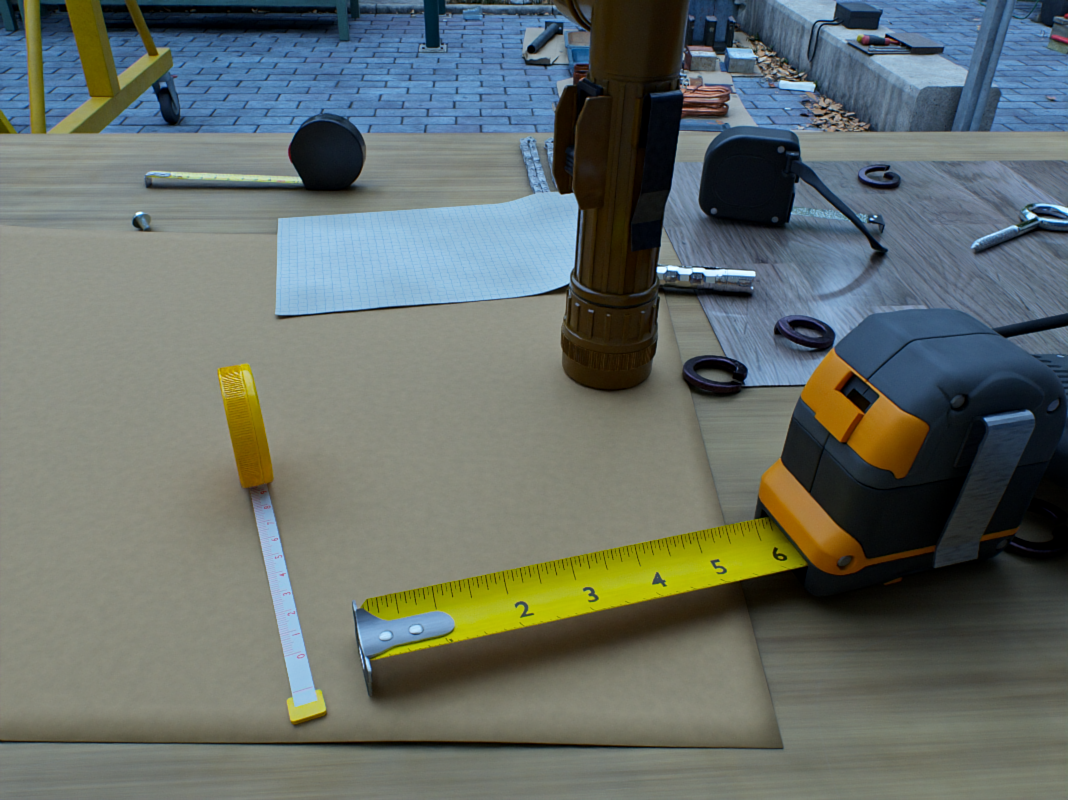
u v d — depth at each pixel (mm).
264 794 259
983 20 2826
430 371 452
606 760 270
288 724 277
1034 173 723
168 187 660
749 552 335
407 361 460
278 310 499
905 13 5345
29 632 303
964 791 264
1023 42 4722
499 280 539
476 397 433
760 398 439
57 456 388
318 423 411
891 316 311
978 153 767
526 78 3885
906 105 3056
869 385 299
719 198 610
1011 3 2720
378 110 3433
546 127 3290
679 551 330
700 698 289
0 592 319
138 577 326
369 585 326
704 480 383
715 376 455
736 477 386
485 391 437
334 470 383
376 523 355
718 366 463
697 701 288
